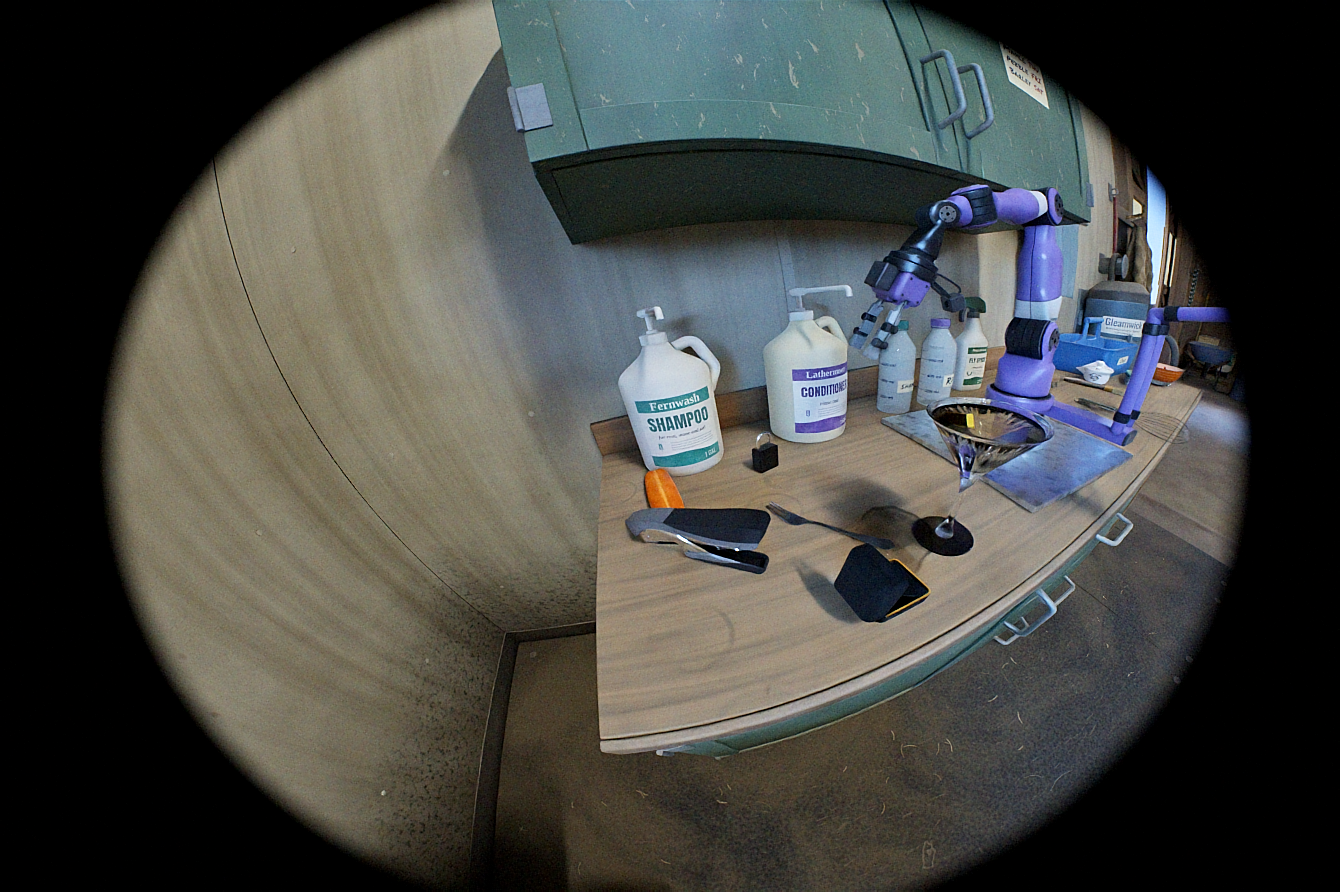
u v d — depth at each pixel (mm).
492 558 806
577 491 738
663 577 331
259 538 322
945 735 457
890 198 349
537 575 870
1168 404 312
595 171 224
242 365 328
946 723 486
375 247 376
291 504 416
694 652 237
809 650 215
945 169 219
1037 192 176
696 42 128
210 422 259
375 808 206
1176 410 283
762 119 182
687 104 168
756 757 565
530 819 414
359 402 518
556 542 811
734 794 473
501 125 312
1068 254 487
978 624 182
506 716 748
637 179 261
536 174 204
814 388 489
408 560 720
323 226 316
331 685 325
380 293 425
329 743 239
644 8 96
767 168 261
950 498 333
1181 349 1376
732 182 299
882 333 320
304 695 261
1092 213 484
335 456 559
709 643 243
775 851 307
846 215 463
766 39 126
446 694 594
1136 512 725
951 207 198
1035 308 274
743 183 305
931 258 248
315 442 513
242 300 306
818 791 434
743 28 118
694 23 112
